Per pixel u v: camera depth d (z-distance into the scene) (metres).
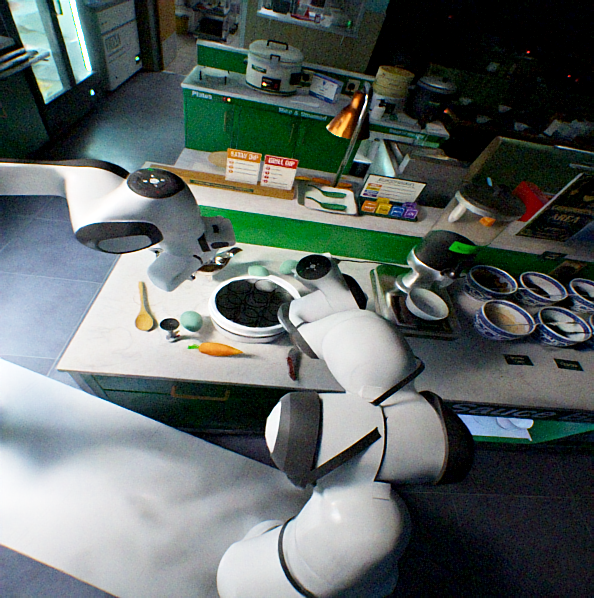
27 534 0.725
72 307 1.876
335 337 0.449
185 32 6.155
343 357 0.405
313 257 0.692
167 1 4.378
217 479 0.860
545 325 1.137
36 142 2.656
